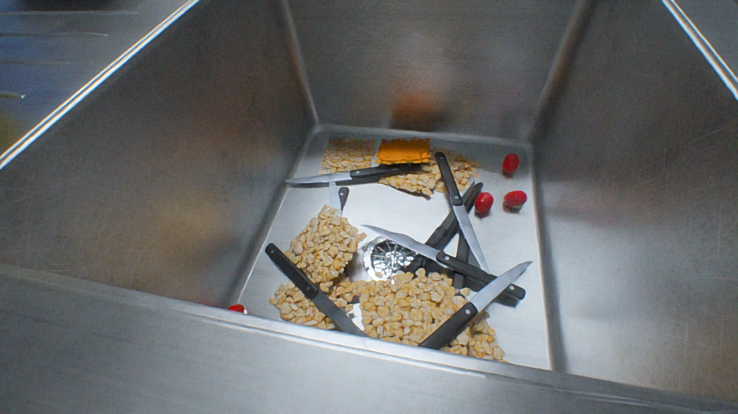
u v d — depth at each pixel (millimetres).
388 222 516
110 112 264
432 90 556
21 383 118
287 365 117
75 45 311
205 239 393
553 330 397
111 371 119
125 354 123
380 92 580
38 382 118
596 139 358
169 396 113
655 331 232
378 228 479
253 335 124
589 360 313
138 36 293
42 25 349
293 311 432
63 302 138
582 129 397
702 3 258
